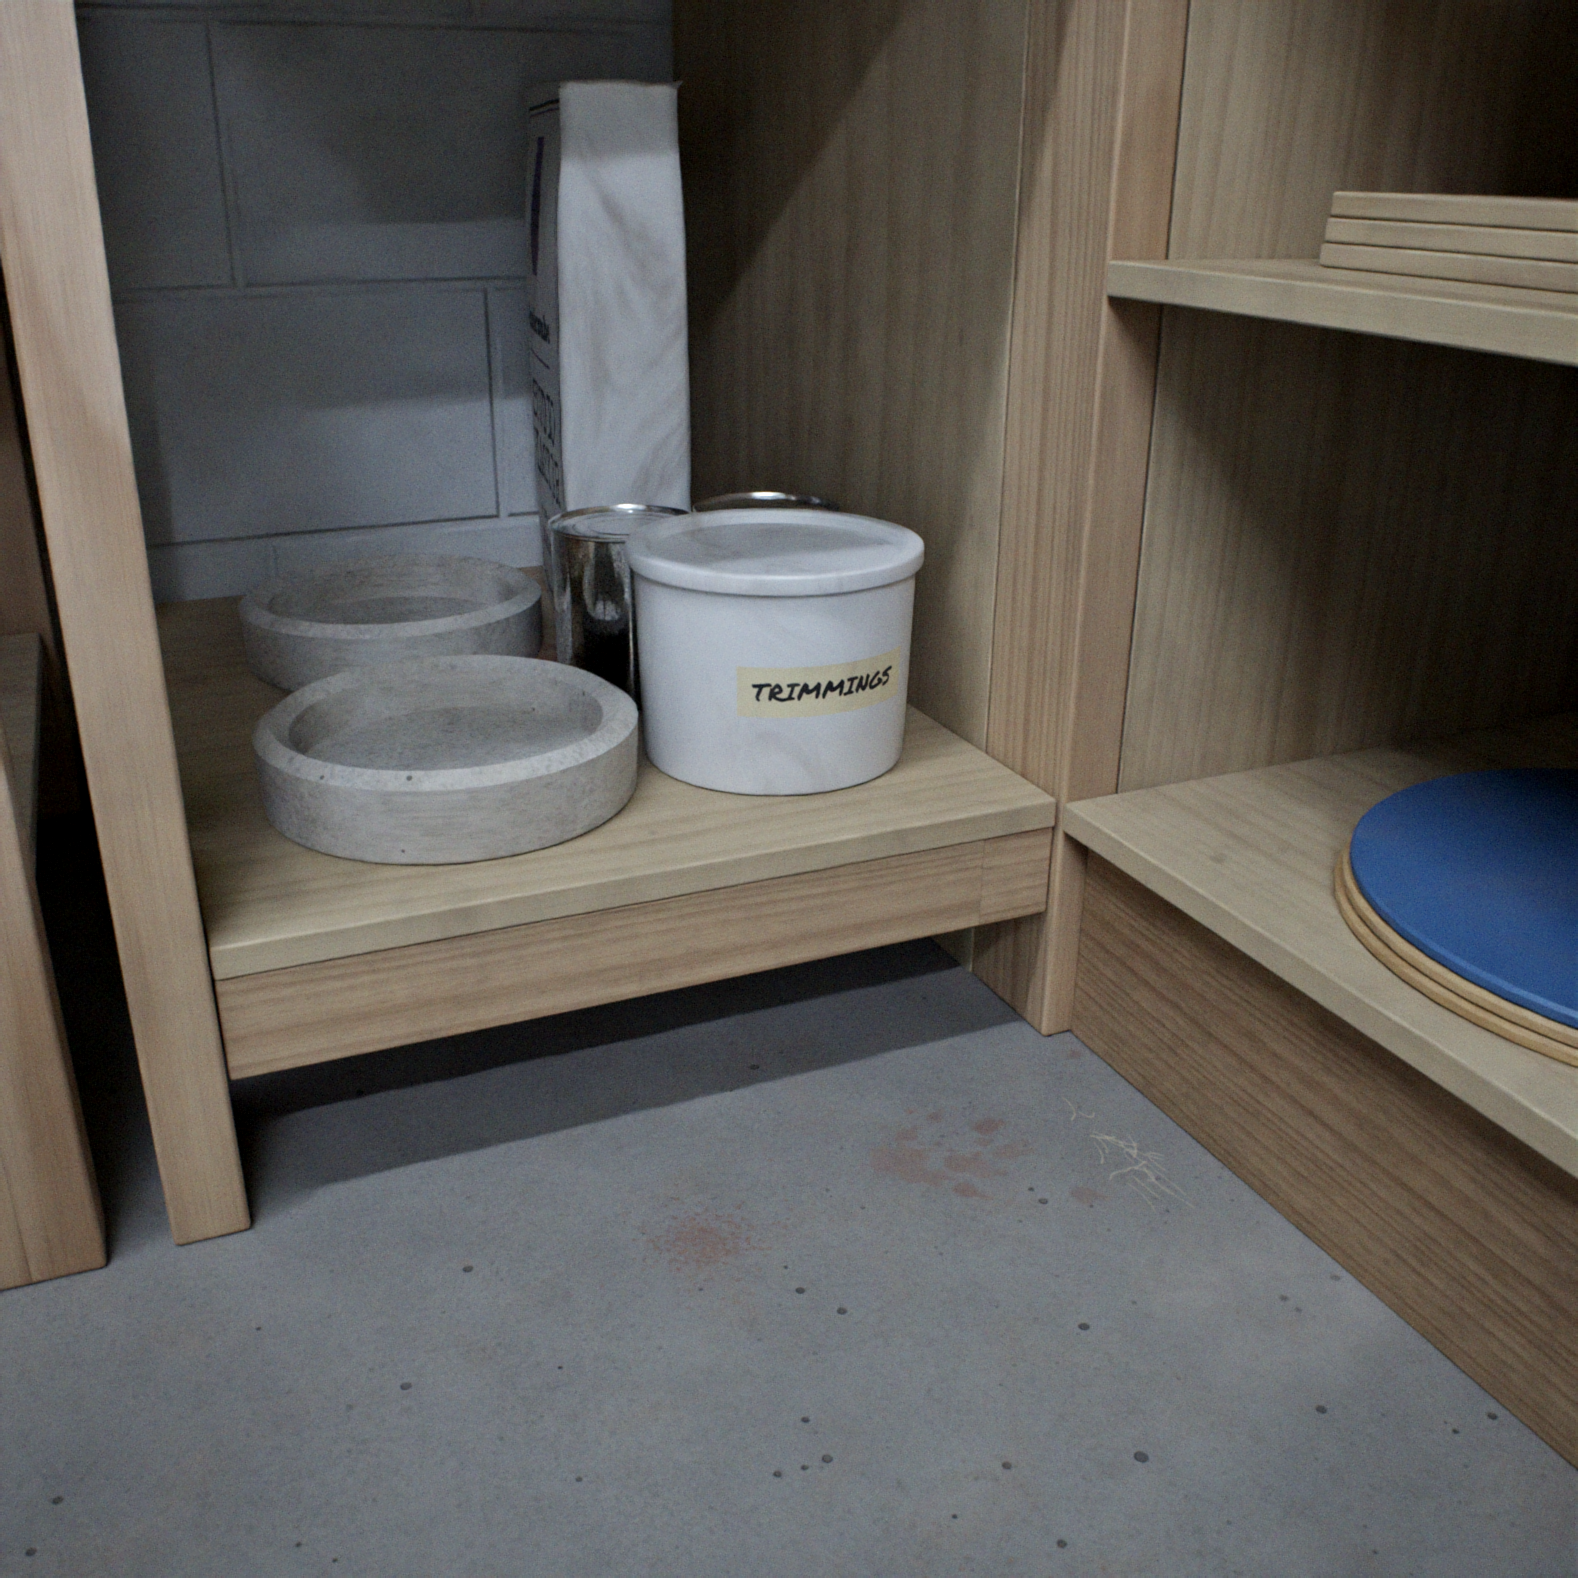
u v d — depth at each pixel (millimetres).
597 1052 929
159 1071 718
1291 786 913
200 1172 745
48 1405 655
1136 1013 885
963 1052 934
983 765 939
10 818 647
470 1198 796
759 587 832
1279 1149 783
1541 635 1010
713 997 992
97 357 600
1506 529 961
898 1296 731
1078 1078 908
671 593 861
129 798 667
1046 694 888
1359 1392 673
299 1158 826
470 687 963
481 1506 612
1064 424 830
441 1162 825
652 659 895
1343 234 734
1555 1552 591
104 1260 738
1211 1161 833
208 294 1195
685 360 1058
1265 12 760
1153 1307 725
